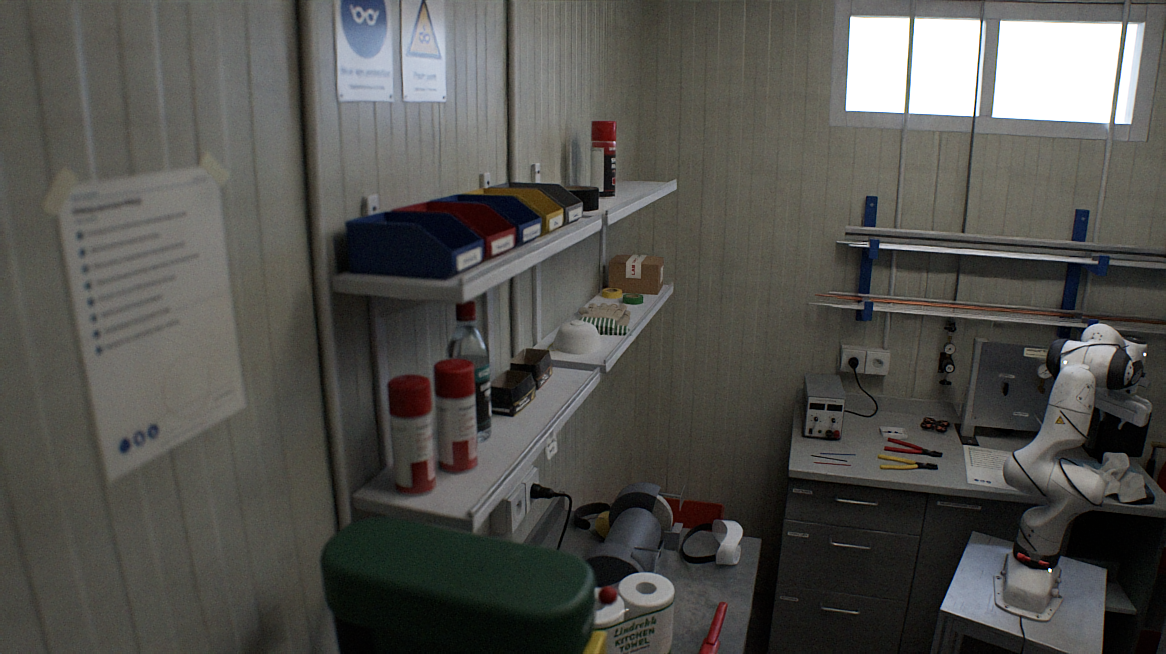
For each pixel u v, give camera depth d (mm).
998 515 2172
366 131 1098
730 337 2889
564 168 1995
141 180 713
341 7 1002
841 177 2624
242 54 833
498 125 1560
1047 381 2376
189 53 756
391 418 1091
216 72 797
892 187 2577
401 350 1253
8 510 598
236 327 867
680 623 1668
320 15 964
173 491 783
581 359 1744
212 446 839
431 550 894
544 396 1517
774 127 2654
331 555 875
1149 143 2280
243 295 875
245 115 850
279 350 948
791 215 2710
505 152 1608
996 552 2063
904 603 2331
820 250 2708
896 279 2647
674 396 3016
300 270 978
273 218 917
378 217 1106
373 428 1183
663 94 2747
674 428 3049
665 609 1406
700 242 2837
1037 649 1686
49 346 629
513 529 1677
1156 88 2236
